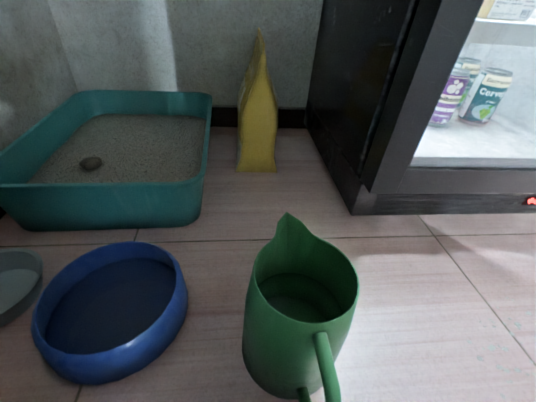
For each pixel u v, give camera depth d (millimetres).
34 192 451
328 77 685
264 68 578
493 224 620
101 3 701
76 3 697
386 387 353
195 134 754
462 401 347
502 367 381
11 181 517
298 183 697
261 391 342
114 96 804
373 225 592
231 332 396
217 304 428
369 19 481
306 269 368
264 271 353
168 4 715
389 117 422
